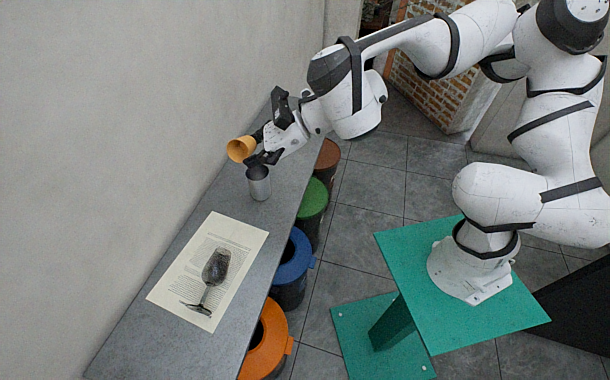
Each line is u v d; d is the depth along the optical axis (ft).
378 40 1.497
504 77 1.922
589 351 4.725
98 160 1.695
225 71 2.886
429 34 1.543
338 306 5.289
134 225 2.100
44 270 1.521
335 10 6.507
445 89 8.344
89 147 1.622
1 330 1.379
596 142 7.000
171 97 2.194
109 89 1.666
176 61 2.163
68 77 1.431
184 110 2.381
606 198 1.439
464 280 2.162
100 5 1.510
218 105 2.894
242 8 2.948
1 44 1.154
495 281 2.354
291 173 3.187
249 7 3.088
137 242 2.169
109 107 1.691
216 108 2.869
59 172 1.488
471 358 4.730
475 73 7.238
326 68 1.442
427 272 2.471
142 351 2.008
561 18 1.427
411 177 7.558
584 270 3.418
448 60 1.611
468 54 1.608
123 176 1.903
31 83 1.283
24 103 1.273
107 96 1.663
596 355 4.736
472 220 1.754
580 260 5.891
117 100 1.734
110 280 1.987
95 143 1.653
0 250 1.304
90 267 1.802
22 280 1.424
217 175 3.194
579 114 1.507
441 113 8.743
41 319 1.562
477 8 1.597
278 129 2.056
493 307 2.265
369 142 8.564
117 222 1.937
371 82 1.778
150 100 1.992
